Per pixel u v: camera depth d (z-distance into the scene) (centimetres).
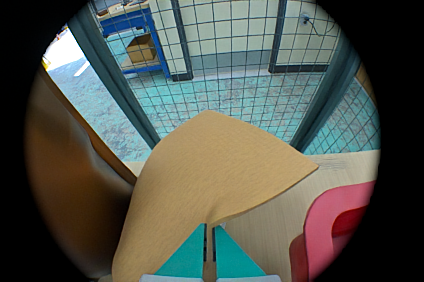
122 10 131.4
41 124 9.7
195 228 12.7
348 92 148.8
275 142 14.4
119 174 21.0
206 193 13.1
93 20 41.1
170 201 13.7
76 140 12.8
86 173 13.3
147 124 79.4
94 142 16.5
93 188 13.8
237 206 10.8
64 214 10.7
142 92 193.8
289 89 161.6
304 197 20.5
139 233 13.1
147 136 86.5
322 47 148.6
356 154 22.5
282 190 10.5
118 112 178.2
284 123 137.2
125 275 11.6
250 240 18.6
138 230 13.3
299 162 11.9
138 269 11.8
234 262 8.0
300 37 143.8
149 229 13.2
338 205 9.2
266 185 11.2
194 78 194.5
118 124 166.3
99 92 211.6
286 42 149.9
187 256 8.6
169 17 136.3
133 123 77.5
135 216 14.2
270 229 19.0
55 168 10.5
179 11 133.2
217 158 14.9
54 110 11.3
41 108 9.8
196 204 13.1
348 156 22.6
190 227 12.8
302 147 85.3
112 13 133.0
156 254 12.3
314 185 21.2
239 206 10.7
